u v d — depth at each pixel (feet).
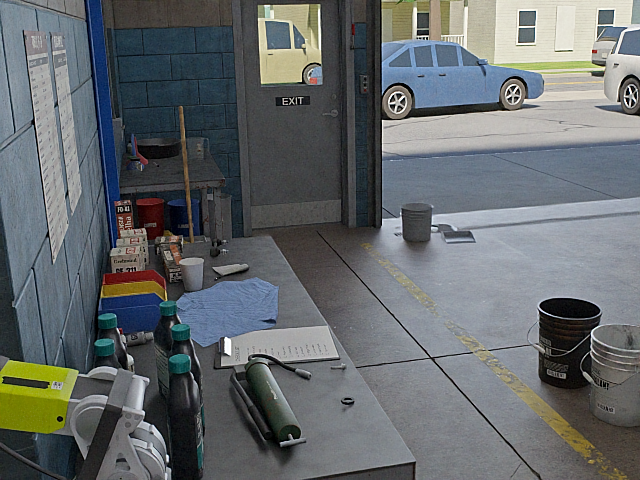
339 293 16.005
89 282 6.614
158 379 5.506
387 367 12.435
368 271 17.416
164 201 19.829
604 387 10.181
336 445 4.832
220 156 19.866
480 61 47.845
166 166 15.313
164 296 7.482
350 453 4.736
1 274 3.181
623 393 10.237
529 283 16.317
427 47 46.538
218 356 6.191
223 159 19.906
